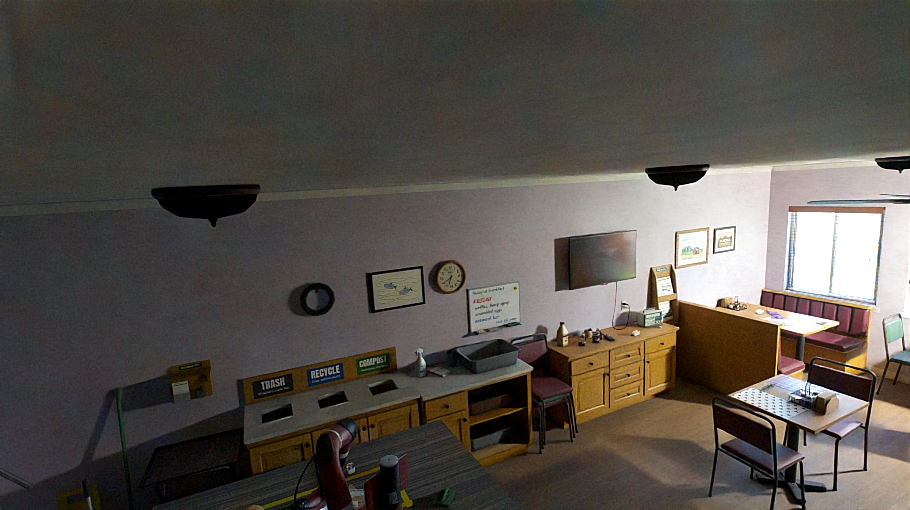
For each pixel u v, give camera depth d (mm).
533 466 3918
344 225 3606
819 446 3971
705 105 347
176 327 3170
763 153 1381
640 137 592
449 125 378
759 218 6058
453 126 385
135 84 195
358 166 875
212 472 3390
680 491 3505
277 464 3048
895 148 1614
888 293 5063
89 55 155
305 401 3429
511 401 4077
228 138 380
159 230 3056
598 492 3546
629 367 4653
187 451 3090
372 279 3748
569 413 4221
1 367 2777
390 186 3678
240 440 3179
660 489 3540
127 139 354
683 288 5537
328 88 223
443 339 4132
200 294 3212
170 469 2891
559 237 4587
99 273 2938
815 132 675
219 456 3007
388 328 3879
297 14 130
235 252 3280
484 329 4301
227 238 3246
